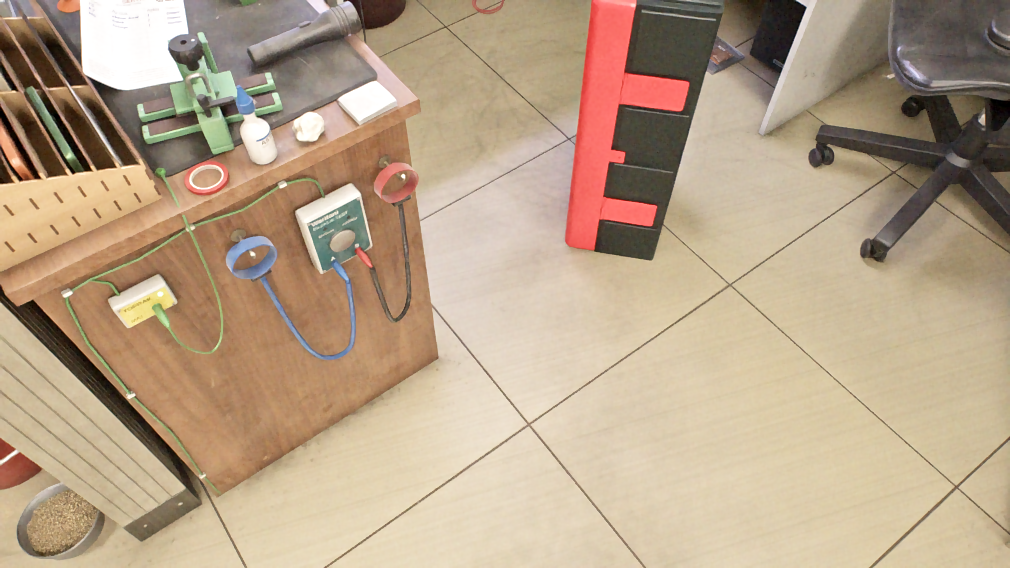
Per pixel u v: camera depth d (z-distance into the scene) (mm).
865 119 2108
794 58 1856
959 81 1418
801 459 1549
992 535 1466
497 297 1773
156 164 988
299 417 1484
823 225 1896
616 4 1284
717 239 1871
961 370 1666
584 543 1454
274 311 1211
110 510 1326
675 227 1892
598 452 1557
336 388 1495
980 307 1759
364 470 1535
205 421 1302
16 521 1482
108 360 1063
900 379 1653
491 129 2090
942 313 1749
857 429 1587
